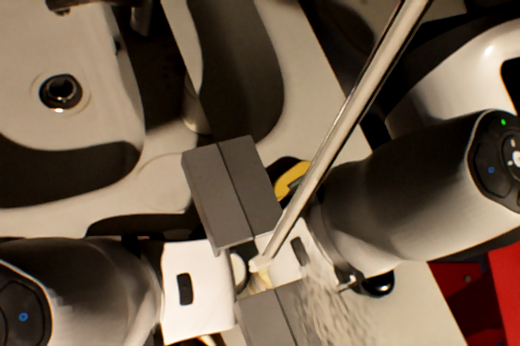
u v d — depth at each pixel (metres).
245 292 0.779
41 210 0.779
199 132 0.856
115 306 0.355
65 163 0.947
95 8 1.014
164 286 0.428
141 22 0.890
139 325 0.398
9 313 0.297
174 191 0.820
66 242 0.359
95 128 0.981
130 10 0.930
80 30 1.047
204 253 0.434
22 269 0.307
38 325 0.300
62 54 1.027
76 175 0.940
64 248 0.345
